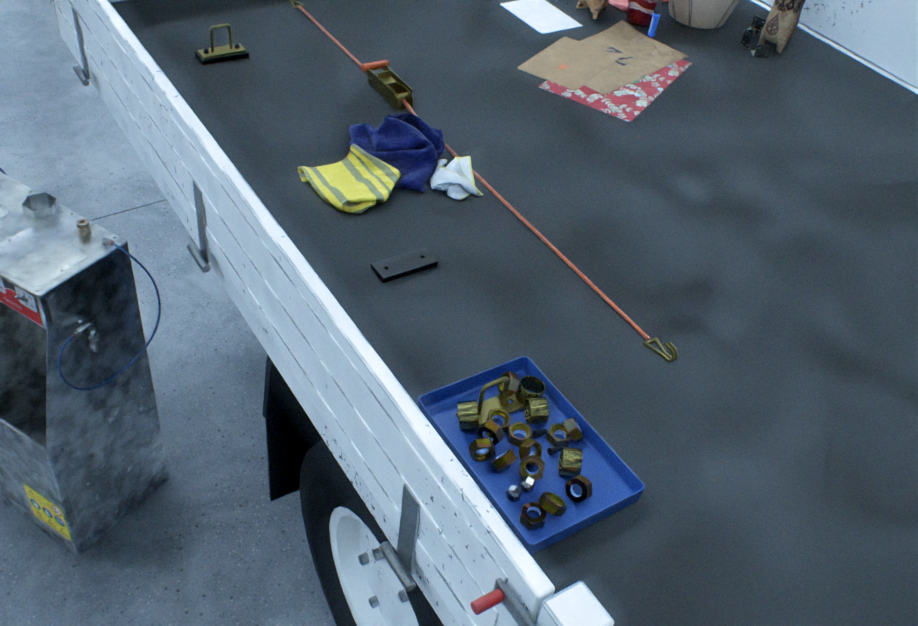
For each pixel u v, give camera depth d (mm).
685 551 1356
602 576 1310
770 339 1727
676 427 1538
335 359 1323
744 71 2554
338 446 1475
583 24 2675
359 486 1445
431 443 1137
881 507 1455
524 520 1348
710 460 1491
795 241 1972
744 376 1646
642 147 2197
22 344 2157
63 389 2008
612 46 2581
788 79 2545
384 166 1968
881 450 1546
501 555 1041
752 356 1687
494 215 1931
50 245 1941
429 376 1567
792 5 2564
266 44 2388
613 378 1608
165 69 2241
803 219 2038
